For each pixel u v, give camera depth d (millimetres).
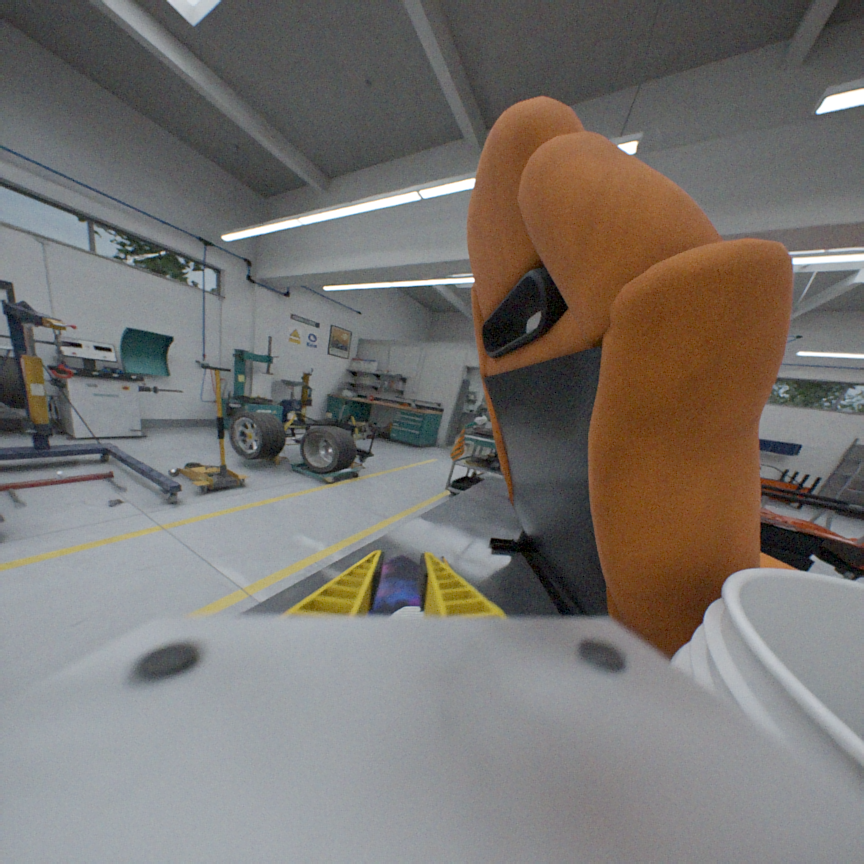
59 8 2091
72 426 2829
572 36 1819
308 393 5672
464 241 2681
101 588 1150
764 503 2699
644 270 185
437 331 8264
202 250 3644
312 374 5601
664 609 290
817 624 228
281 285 4357
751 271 164
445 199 2710
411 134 2679
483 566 667
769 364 194
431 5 1718
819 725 104
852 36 1584
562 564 472
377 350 6084
